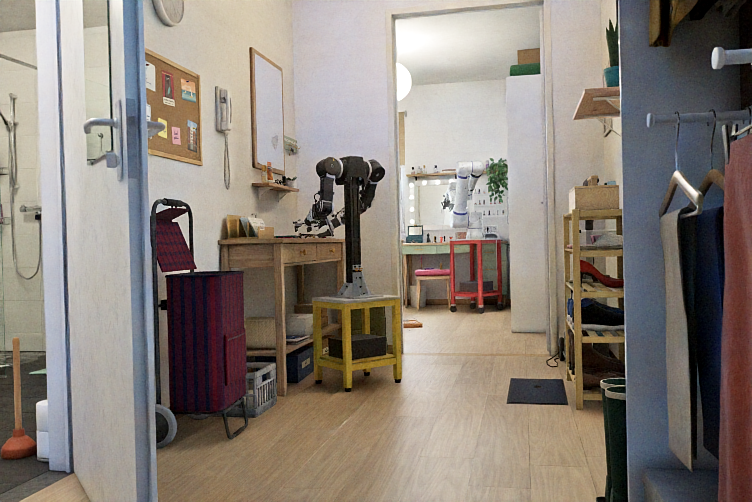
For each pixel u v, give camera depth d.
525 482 2.189
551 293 4.497
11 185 5.232
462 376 3.924
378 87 4.717
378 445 2.627
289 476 2.300
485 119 8.222
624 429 1.783
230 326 2.797
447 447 2.581
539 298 5.673
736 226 1.077
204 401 2.681
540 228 5.662
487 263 7.793
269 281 4.288
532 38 6.538
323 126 4.800
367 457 2.484
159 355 2.688
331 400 3.402
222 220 3.631
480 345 5.064
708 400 1.449
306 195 4.834
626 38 1.722
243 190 3.915
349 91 4.759
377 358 3.716
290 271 4.682
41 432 2.527
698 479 1.608
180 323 2.689
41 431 2.536
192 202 3.303
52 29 2.393
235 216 3.696
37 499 2.144
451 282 7.446
